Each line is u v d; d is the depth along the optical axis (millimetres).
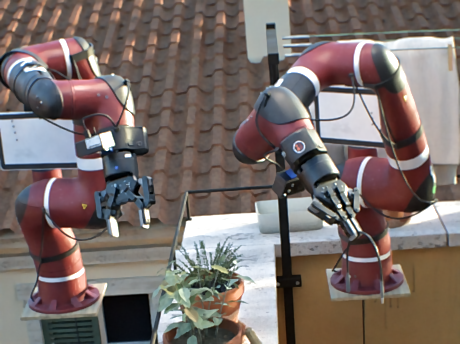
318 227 3372
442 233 3252
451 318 3381
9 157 2810
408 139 2447
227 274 2536
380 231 2797
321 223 3371
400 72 2352
